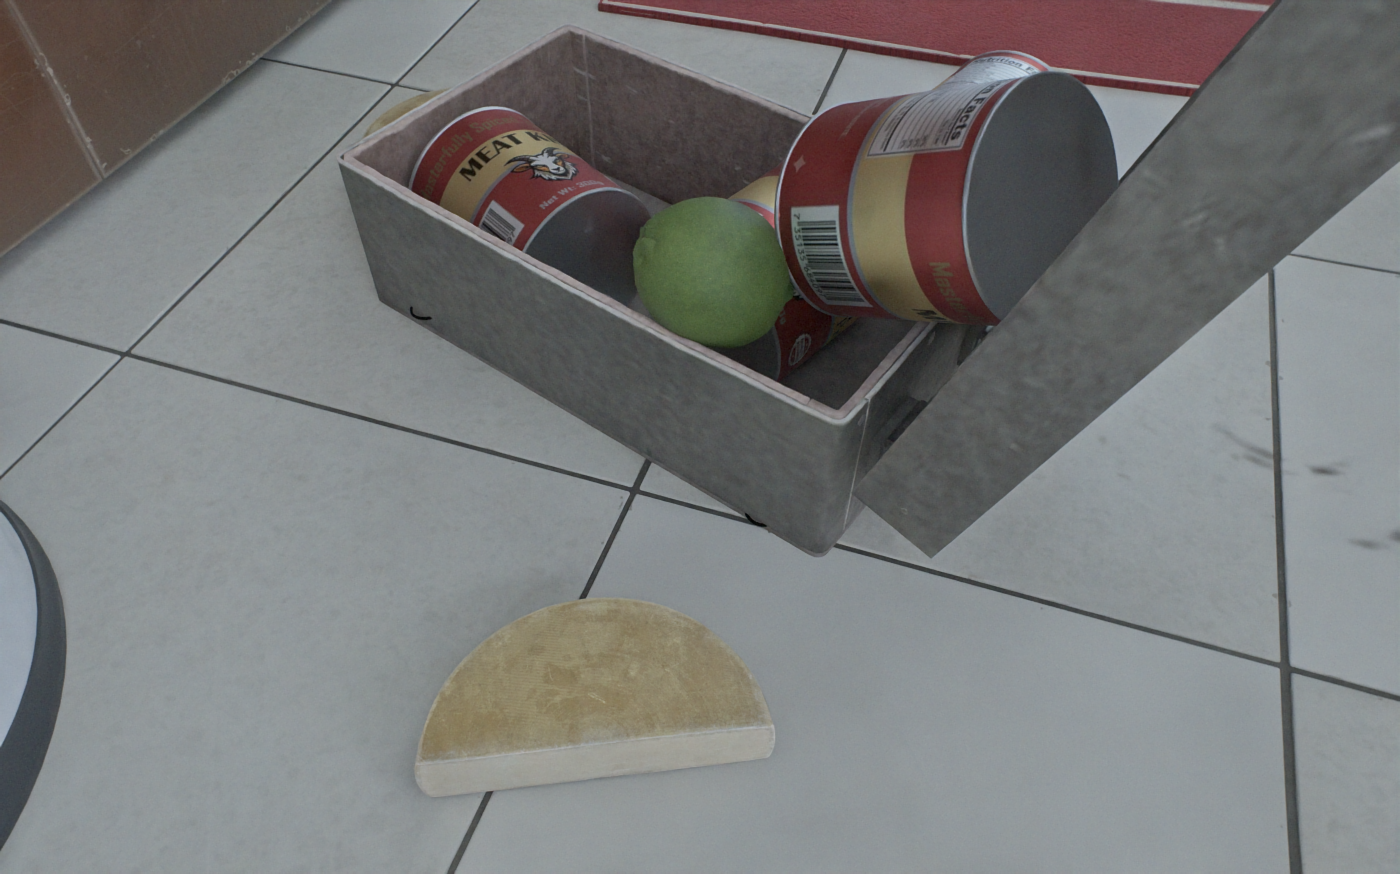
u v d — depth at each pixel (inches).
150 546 19.27
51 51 23.51
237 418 21.38
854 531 19.49
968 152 14.27
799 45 31.38
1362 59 8.64
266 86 29.77
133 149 26.24
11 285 24.07
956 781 16.33
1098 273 11.14
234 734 16.84
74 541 19.35
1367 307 23.60
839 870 15.43
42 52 23.32
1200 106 9.46
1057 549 19.24
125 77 25.46
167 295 23.87
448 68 30.48
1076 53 30.50
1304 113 9.11
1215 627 18.17
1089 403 12.61
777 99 29.43
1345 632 18.11
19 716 16.31
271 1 29.35
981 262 14.62
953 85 23.14
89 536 19.42
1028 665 17.66
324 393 21.85
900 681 17.45
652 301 17.21
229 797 16.16
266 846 15.67
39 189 24.07
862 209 15.74
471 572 18.88
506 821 15.90
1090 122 15.62
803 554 19.14
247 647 17.88
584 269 21.43
